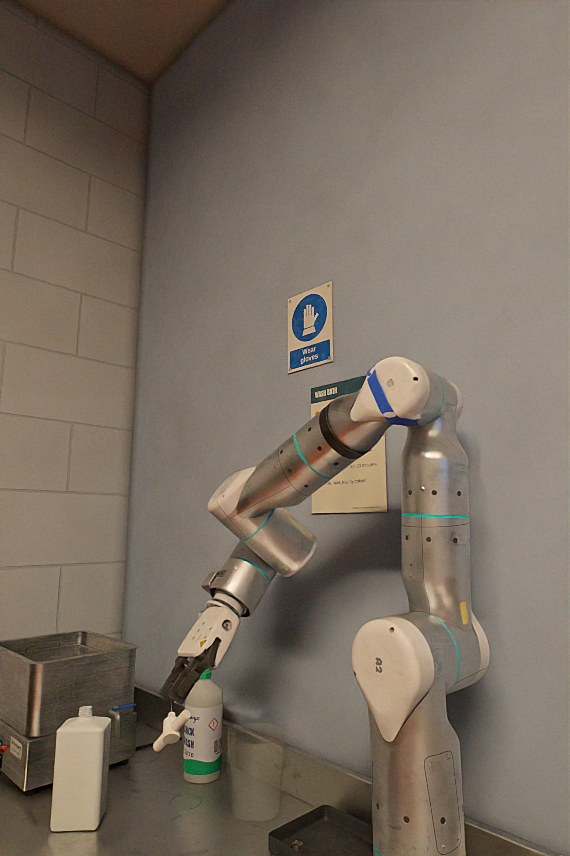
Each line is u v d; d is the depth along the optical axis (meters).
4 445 1.635
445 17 1.177
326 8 1.466
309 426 0.931
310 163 1.432
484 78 1.088
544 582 0.887
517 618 0.911
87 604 1.745
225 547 1.481
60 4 1.852
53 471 1.725
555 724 0.849
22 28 1.845
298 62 1.523
